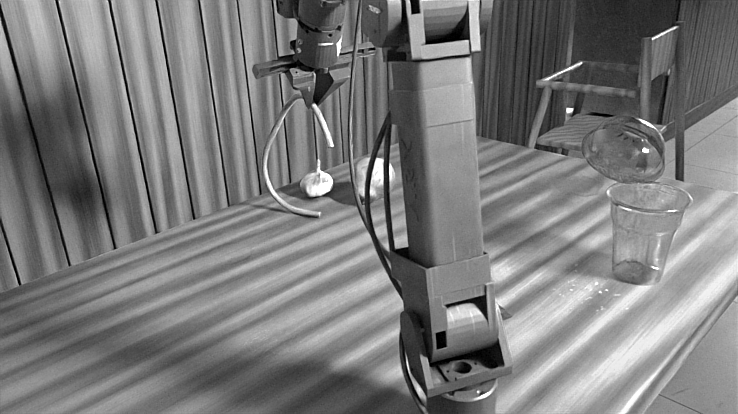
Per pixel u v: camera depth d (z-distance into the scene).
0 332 0.736
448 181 0.480
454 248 0.493
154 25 1.217
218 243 0.923
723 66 3.850
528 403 0.583
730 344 1.815
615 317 0.702
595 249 0.849
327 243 0.906
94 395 0.624
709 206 0.956
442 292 0.492
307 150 1.587
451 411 0.516
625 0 3.241
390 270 0.555
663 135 3.402
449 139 0.473
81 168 1.188
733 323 1.908
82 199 1.205
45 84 1.104
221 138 1.394
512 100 2.220
